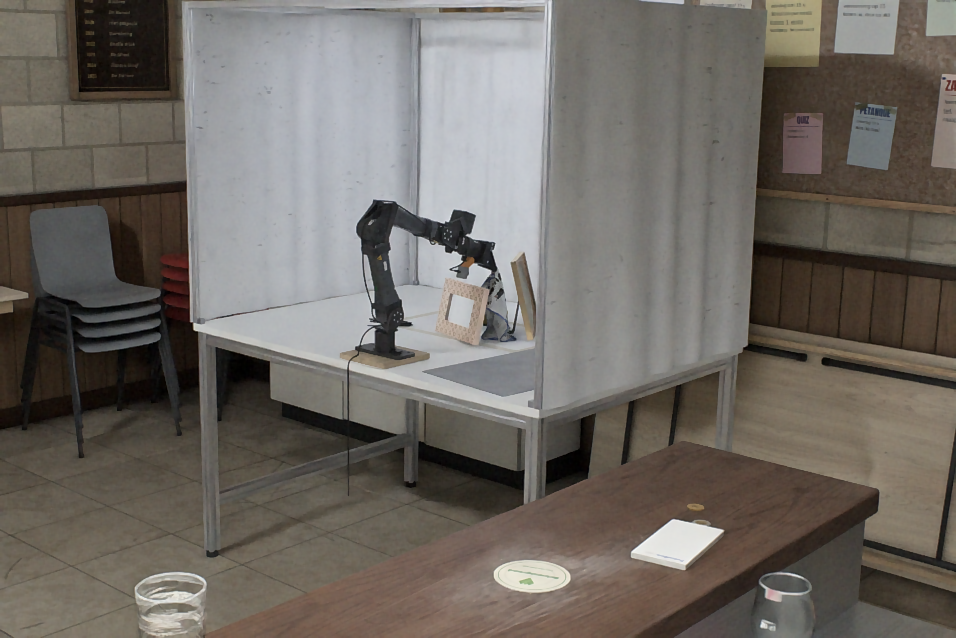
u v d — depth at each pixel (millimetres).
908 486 4225
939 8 4013
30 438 5559
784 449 4519
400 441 4927
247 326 4110
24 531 4500
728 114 3673
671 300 3583
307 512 4735
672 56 3406
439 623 1421
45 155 5654
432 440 5214
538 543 1658
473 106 4590
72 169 5766
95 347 5339
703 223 3656
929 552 4179
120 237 6003
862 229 4305
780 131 4439
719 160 3684
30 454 5342
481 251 3866
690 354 3721
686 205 3587
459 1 3190
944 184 4084
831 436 4403
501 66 4480
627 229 3359
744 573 1592
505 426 4934
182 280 5925
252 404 6151
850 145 4274
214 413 4207
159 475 5112
